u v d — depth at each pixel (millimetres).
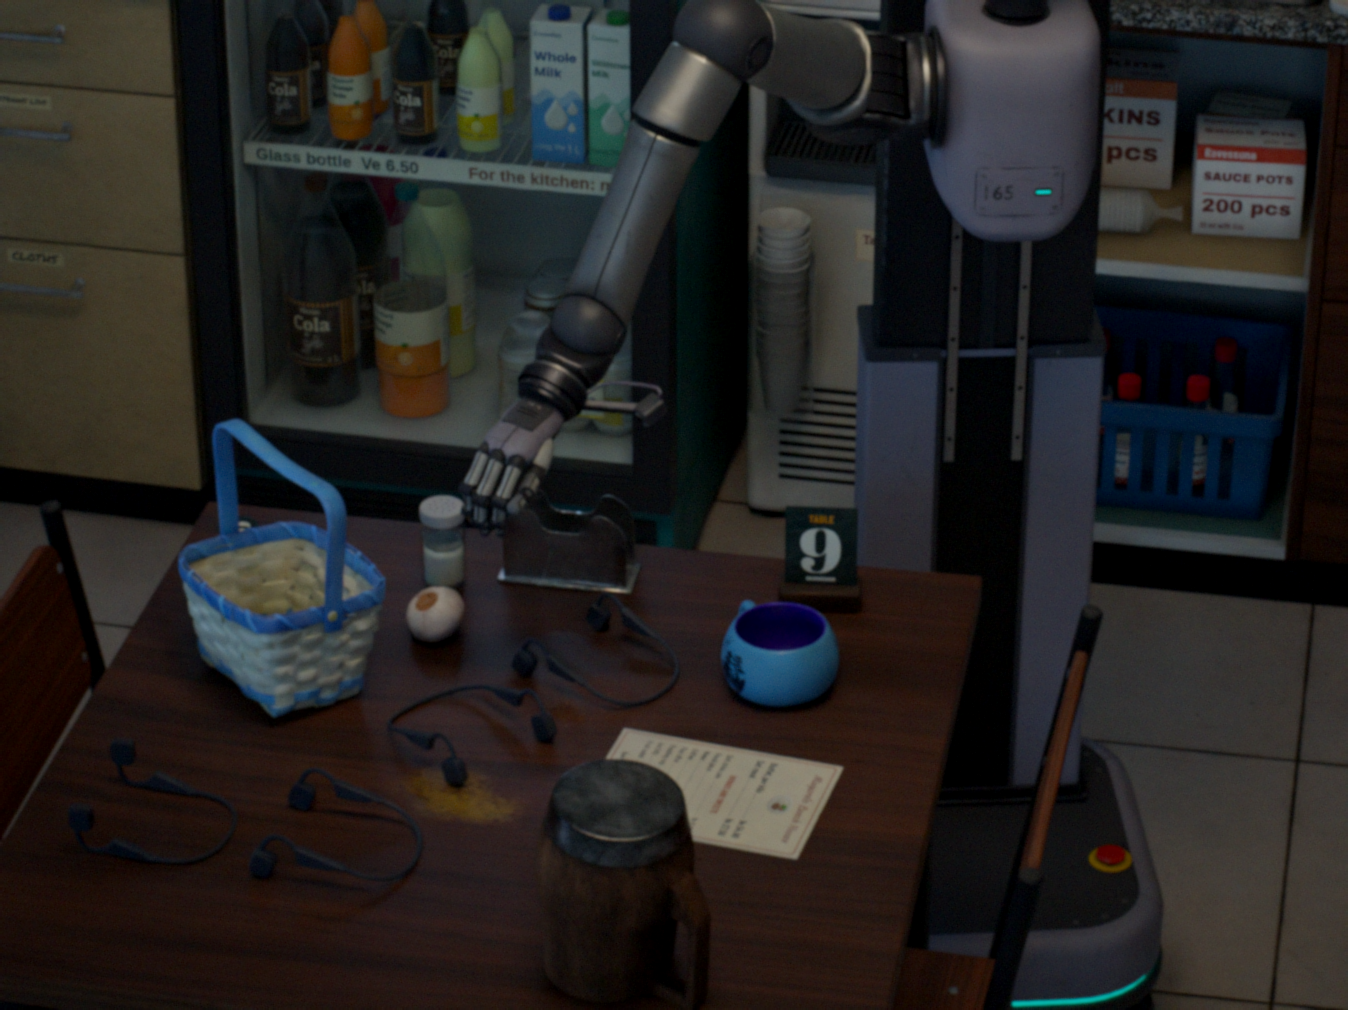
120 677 3237
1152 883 3827
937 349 3714
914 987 3312
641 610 3373
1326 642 4749
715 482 5028
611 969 2790
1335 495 4699
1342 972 4071
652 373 4618
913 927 3542
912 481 3781
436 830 3028
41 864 2959
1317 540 4732
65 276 4759
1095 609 3214
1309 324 4604
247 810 3046
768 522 5024
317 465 4770
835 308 4852
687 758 3138
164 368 4791
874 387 3729
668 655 3300
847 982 2844
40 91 4646
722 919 2920
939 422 3751
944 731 3190
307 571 3292
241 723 3173
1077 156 3443
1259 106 4863
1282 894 4215
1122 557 4860
